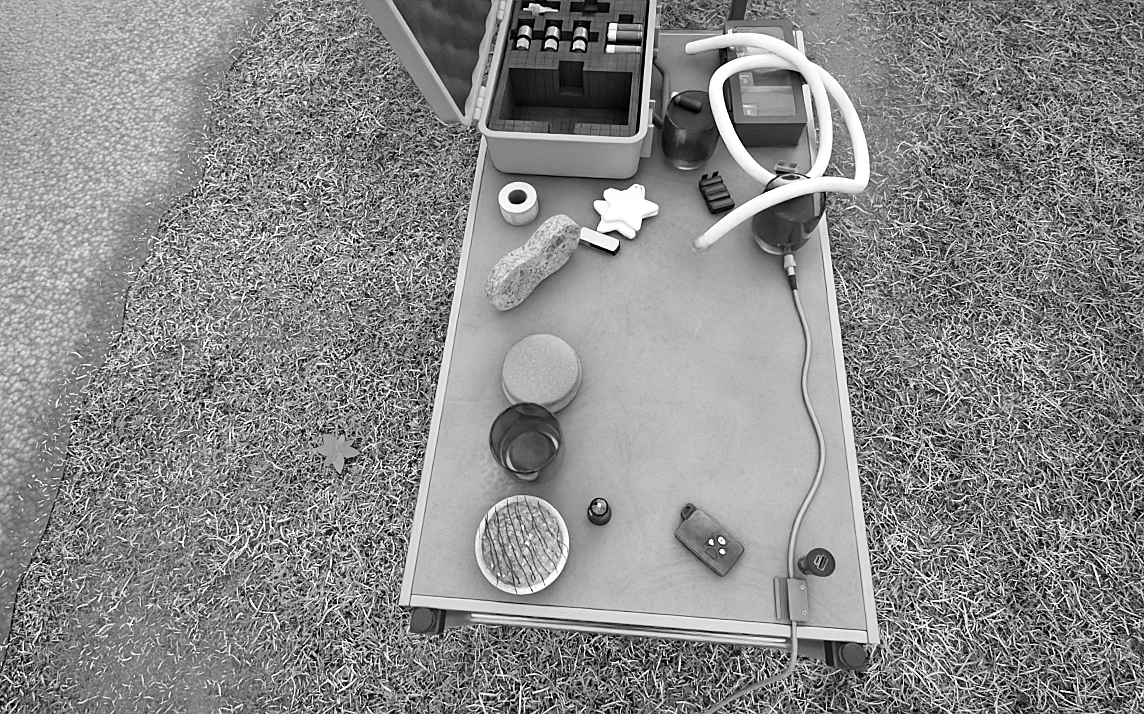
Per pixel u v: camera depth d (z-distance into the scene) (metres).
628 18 0.869
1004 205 1.497
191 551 1.241
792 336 0.729
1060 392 1.294
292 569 1.216
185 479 1.307
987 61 1.712
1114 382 1.298
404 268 1.511
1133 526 1.174
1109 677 1.070
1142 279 1.398
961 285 1.415
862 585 0.609
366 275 1.507
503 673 1.119
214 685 1.133
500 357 0.736
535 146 0.787
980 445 1.251
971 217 1.482
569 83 0.865
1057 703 1.058
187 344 1.446
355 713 1.104
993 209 1.493
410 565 0.638
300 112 1.751
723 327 0.739
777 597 0.606
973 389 1.295
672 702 1.087
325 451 1.314
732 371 0.714
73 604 1.208
